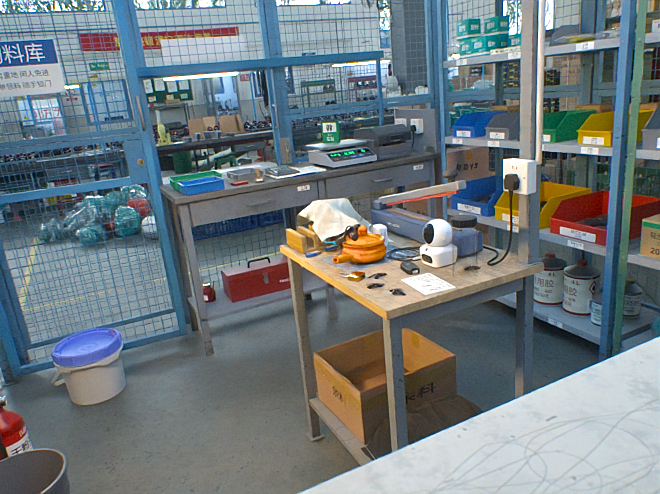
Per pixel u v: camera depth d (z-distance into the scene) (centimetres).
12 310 282.3
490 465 47.7
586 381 58.8
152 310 353.7
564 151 233.3
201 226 518.0
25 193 251.8
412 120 325.3
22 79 241.2
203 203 261.6
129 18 275.2
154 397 248.3
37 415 243.1
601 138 218.8
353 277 145.5
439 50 293.1
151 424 227.6
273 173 284.8
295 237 177.8
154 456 206.7
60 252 525.4
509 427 52.5
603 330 234.7
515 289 146.7
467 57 289.4
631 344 230.2
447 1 1513.7
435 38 359.7
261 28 307.5
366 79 1254.1
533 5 125.0
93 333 263.6
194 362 277.8
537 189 139.5
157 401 244.7
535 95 131.6
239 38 306.5
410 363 212.4
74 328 336.9
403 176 310.8
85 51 1141.6
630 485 43.9
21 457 167.8
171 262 286.5
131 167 267.0
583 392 56.9
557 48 225.2
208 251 478.0
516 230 270.2
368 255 156.3
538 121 132.6
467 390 229.4
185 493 185.5
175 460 203.2
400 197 181.7
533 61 128.8
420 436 156.7
